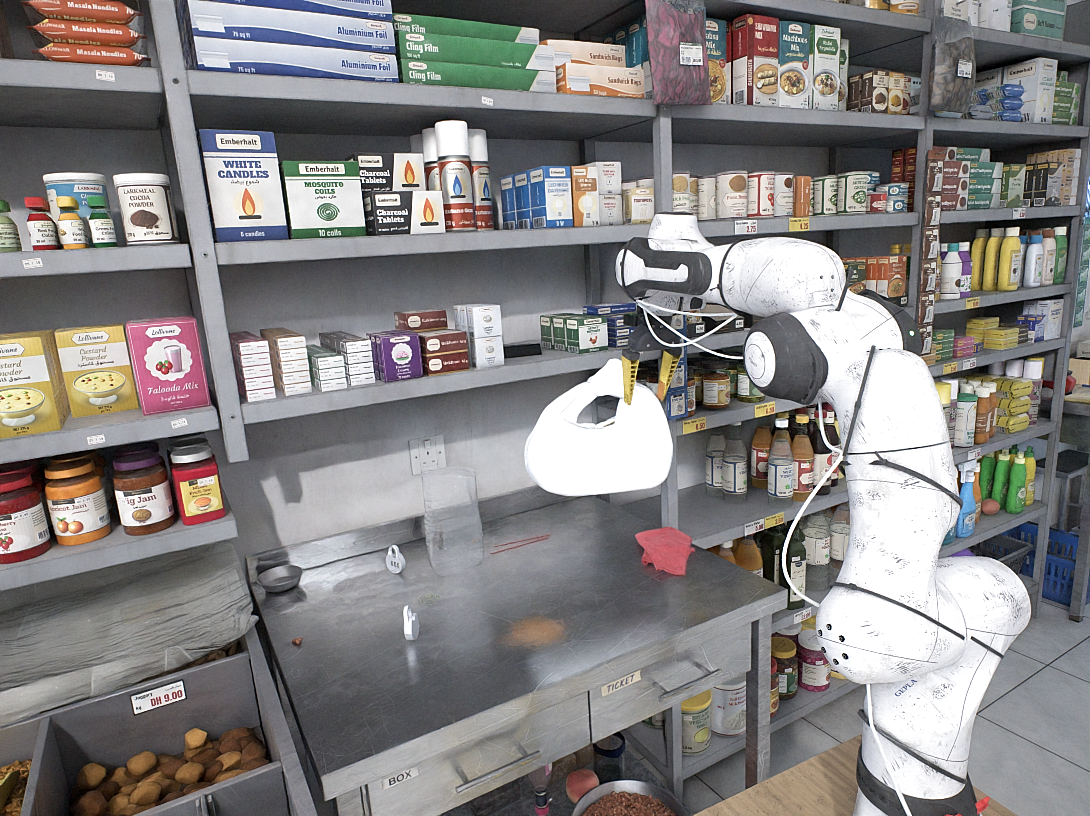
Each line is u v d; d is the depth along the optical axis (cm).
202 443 121.6
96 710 106.2
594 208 143.3
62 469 108.4
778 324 82.2
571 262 178.1
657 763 189.4
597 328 148.7
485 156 137.7
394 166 129.6
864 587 73.8
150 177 104.5
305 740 101.0
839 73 171.9
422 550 161.4
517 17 152.2
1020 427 243.7
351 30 114.8
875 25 174.5
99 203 102.1
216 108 114.1
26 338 100.2
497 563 152.2
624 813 159.8
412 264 157.6
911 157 200.5
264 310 143.8
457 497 173.3
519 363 140.0
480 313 134.9
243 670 116.3
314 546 155.1
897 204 191.3
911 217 193.0
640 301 118.3
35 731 102.6
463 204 128.9
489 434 174.8
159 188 105.8
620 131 161.7
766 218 167.3
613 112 140.6
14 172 120.2
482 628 126.1
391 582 146.3
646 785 164.9
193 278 133.7
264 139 111.4
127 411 115.2
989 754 203.7
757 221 164.9
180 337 111.5
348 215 119.7
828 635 74.5
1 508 102.3
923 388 74.5
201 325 135.8
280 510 152.3
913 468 73.5
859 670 72.2
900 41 190.8
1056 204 230.7
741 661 135.1
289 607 138.3
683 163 190.3
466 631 125.4
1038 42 208.6
